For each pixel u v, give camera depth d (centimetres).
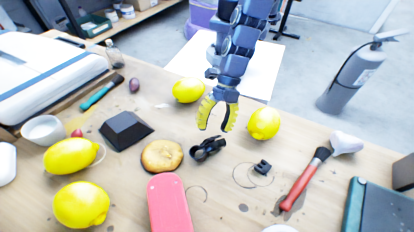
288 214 40.5
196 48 86.8
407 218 38.3
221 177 45.1
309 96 190.6
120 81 63.3
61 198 34.6
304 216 40.4
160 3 266.2
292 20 295.2
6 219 38.1
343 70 147.8
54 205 34.6
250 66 79.9
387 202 40.1
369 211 38.9
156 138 51.2
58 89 53.0
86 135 50.9
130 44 237.1
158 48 233.6
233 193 42.9
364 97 192.7
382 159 49.6
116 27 220.3
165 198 36.9
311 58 232.3
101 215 35.7
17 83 50.6
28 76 52.5
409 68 227.1
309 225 39.4
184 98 54.9
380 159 49.6
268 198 42.5
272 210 41.0
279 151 50.0
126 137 48.3
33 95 48.6
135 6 244.4
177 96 55.0
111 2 257.3
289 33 262.0
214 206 41.1
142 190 42.6
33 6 193.9
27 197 40.8
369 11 262.5
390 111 181.8
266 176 45.7
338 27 286.6
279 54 86.3
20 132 49.1
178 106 58.5
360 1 259.3
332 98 165.1
